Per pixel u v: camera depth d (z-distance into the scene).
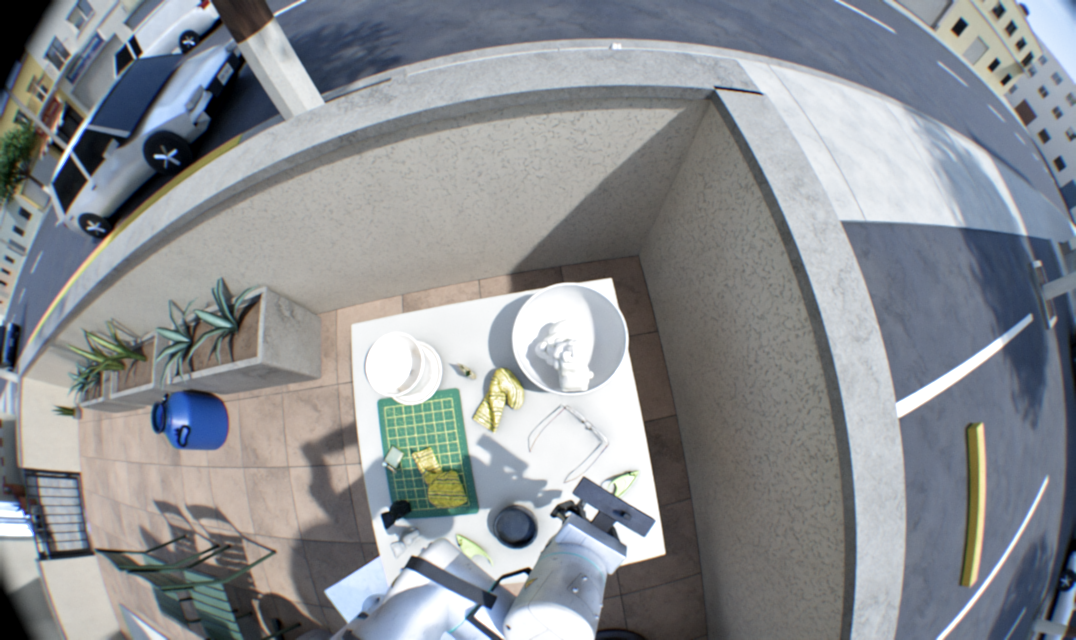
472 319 0.846
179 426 1.053
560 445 0.783
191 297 1.019
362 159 0.763
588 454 0.779
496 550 0.718
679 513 1.436
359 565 1.312
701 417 1.271
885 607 0.416
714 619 1.201
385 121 0.657
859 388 0.537
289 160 0.647
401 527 0.719
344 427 1.476
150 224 0.595
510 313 0.852
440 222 1.148
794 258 0.621
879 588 0.431
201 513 1.264
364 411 0.782
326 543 1.325
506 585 1.335
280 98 1.293
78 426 1.175
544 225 1.312
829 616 0.507
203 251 0.810
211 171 0.635
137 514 1.142
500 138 0.831
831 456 0.580
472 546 0.709
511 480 0.760
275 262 1.059
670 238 1.291
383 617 0.278
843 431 0.529
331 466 1.425
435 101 0.667
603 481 0.765
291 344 1.304
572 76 0.695
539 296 0.766
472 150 0.852
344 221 0.987
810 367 0.639
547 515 0.743
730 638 1.026
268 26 0.875
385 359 0.756
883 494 0.485
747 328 0.879
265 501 1.345
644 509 0.751
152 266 0.713
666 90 0.717
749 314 0.859
